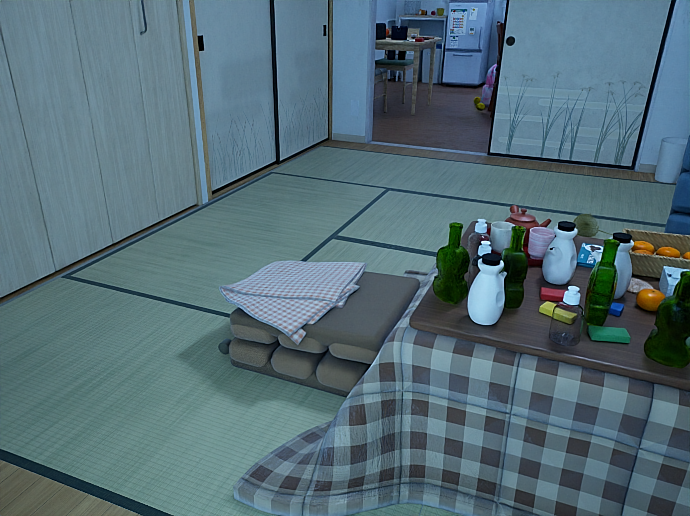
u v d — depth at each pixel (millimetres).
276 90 3941
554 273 1530
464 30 7467
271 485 1395
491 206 3391
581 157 4223
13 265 2309
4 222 2241
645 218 3230
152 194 2975
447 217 3215
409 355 1355
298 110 4287
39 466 1503
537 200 3499
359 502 1358
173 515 1365
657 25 3752
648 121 3943
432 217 3212
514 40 4102
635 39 3825
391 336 1392
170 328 2117
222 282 2458
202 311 2232
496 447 1360
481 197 3542
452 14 7452
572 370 1242
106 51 2549
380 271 2574
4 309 2232
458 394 1344
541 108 4202
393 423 1414
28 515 1366
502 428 1336
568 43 3981
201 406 1720
